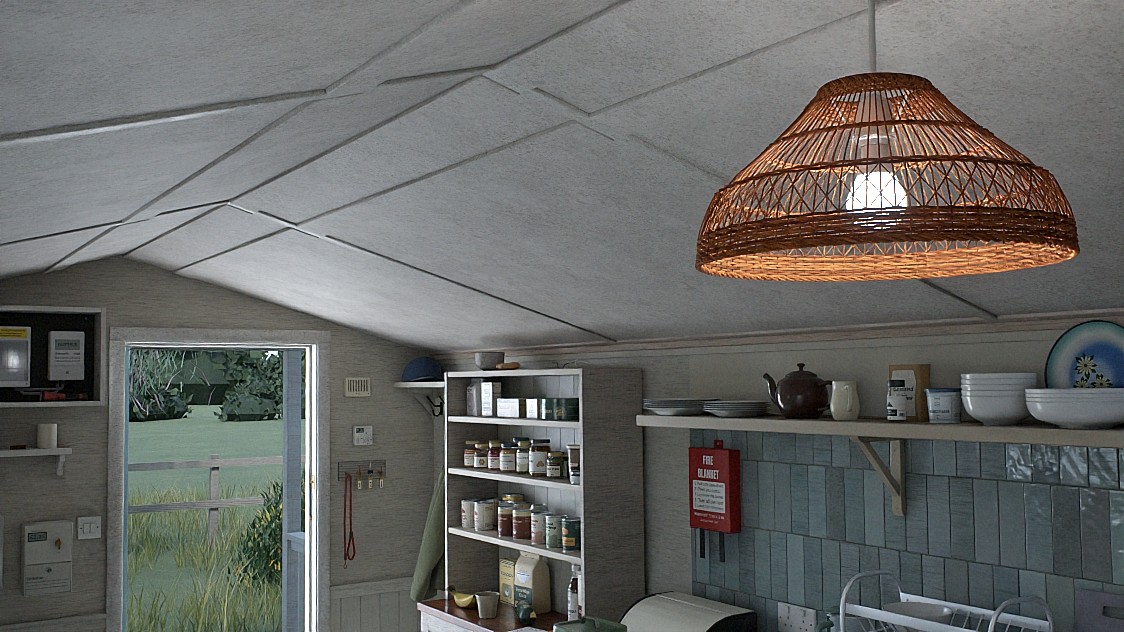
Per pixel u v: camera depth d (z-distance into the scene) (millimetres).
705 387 3440
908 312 2651
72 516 4187
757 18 1456
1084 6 1265
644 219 2404
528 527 3957
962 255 1222
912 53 1455
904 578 2766
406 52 1442
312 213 3007
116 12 963
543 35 1631
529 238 2763
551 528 3759
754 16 1453
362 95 1779
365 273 3630
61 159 1678
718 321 3179
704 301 2988
